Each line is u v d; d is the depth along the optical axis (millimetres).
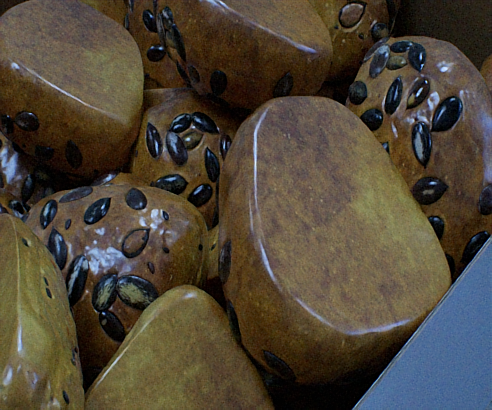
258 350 253
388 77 305
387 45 315
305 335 242
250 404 264
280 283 242
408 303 265
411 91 295
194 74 359
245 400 264
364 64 321
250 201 254
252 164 262
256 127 271
